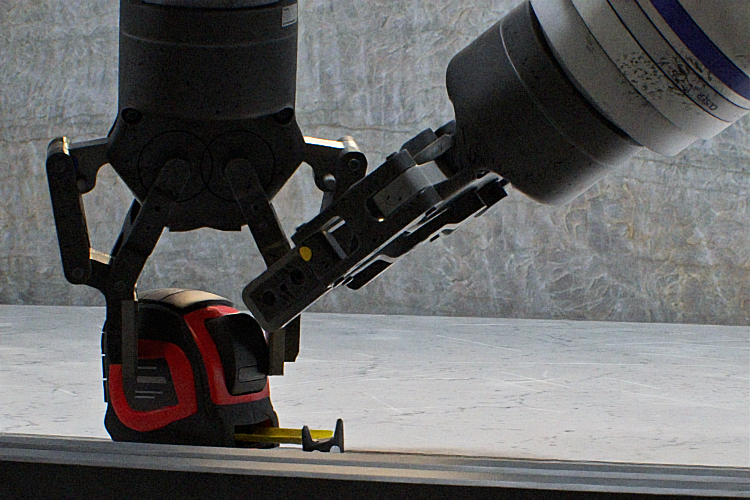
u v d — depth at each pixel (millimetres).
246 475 521
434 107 1674
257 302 731
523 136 685
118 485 530
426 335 1446
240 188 752
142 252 760
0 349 1286
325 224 692
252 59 717
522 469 530
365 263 714
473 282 1682
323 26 1689
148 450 554
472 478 511
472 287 1683
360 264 694
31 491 537
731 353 1329
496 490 506
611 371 1190
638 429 911
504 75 684
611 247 1652
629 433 896
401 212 677
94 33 1738
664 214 1639
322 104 1696
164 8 706
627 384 1114
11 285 1782
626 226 1647
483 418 946
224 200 761
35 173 1765
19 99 1761
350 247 809
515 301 1676
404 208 676
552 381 1125
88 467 532
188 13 703
